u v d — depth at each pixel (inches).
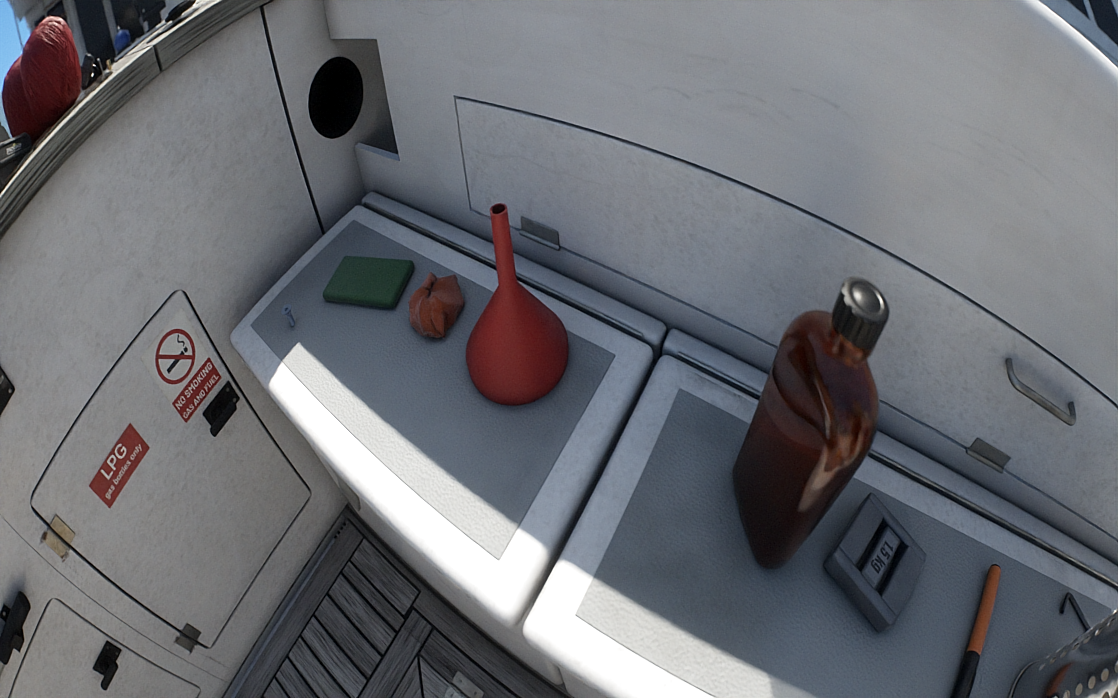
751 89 12.80
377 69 25.20
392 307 20.35
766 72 12.23
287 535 28.40
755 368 18.68
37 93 7.51
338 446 16.15
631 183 17.24
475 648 28.53
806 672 11.57
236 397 22.08
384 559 31.89
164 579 17.89
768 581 13.44
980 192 10.02
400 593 30.43
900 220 12.20
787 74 11.91
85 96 9.89
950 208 10.92
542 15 14.88
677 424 17.05
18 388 7.94
